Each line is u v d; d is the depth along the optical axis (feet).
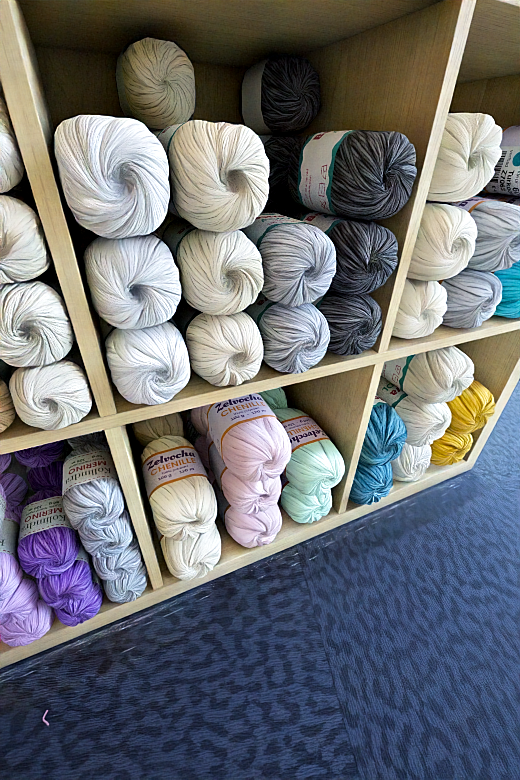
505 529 2.250
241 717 1.475
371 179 1.060
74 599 1.480
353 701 1.525
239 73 1.805
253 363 1.216
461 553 2.109
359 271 1.233
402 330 1.541
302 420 2.044
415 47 1.064
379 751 1.394
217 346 1.124
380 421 1.914
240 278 1.061
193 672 1.603
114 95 1.652
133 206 0.806
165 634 1.729
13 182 0.780
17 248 0.775
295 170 1.352
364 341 1.413
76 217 0.863
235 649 1.682
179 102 1.231
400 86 1.141
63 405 1.009
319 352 1.309
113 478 1.339
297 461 1.831
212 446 1.908
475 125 1.118
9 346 0.868
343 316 1.333
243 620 1.788
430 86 1.049
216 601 1.862
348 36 1.282
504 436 3.006
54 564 1.372
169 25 1.206
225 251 0.998
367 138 1.046
